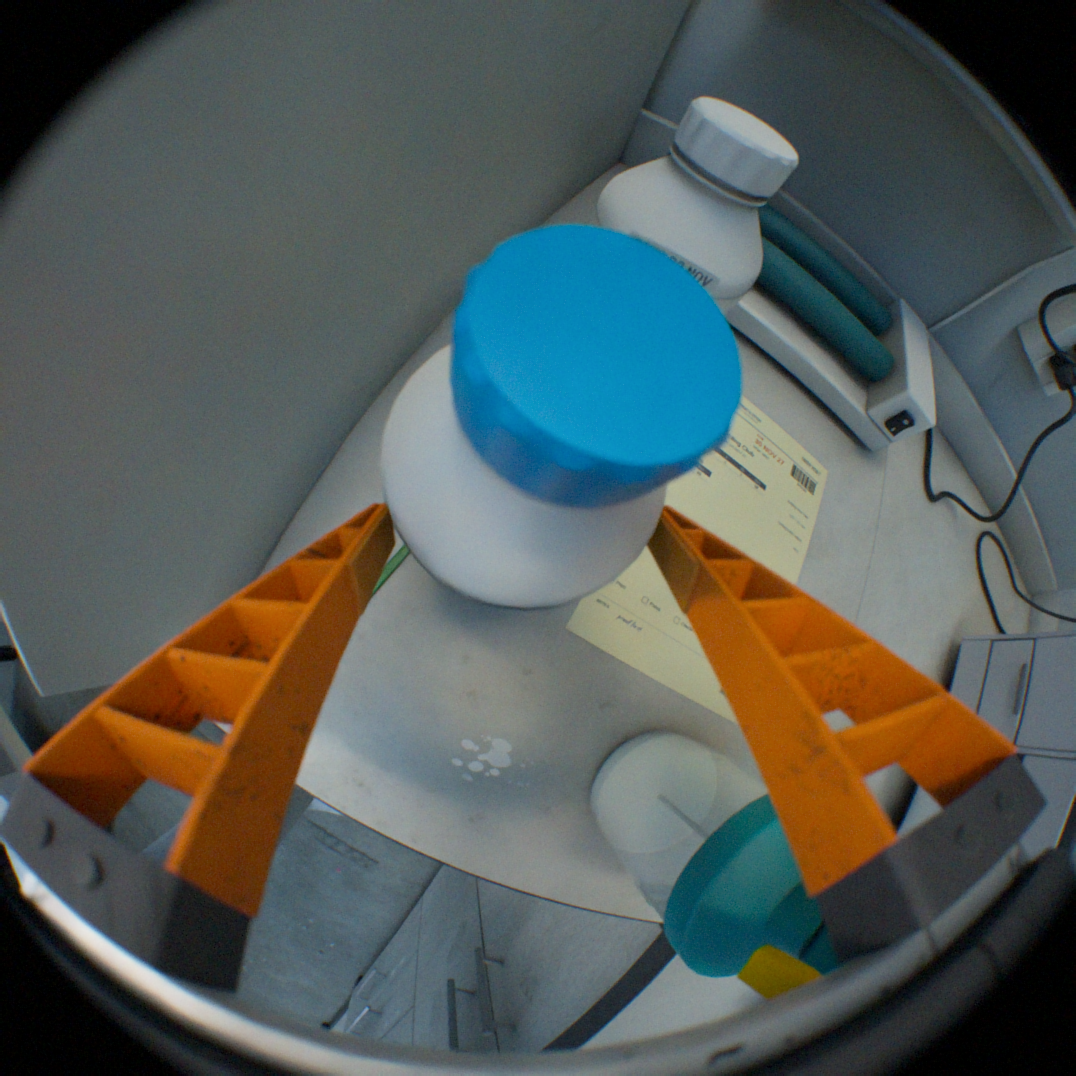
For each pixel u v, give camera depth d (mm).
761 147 71
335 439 207
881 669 54
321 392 168
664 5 100
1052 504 276
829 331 243
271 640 65
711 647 75
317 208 91
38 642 57
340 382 178
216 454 120
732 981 200
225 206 61
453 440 69
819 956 59
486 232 207
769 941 82
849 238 271
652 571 240
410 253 158
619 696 225
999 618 341
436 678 209
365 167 94
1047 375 167
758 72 163
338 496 214
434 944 571
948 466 343
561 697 220
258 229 77
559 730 216
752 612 68
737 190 91
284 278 102
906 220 207
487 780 205
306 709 56
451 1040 244
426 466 75
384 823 189
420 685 207
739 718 62
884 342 261
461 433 61
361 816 187
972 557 332
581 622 228
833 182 228
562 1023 221
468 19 59
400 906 897
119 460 76
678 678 233
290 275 103
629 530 83
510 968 357
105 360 56
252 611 62
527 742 212
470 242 200
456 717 208
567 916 366
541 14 73
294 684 53
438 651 212
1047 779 106
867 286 280
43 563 56
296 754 50
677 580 92
